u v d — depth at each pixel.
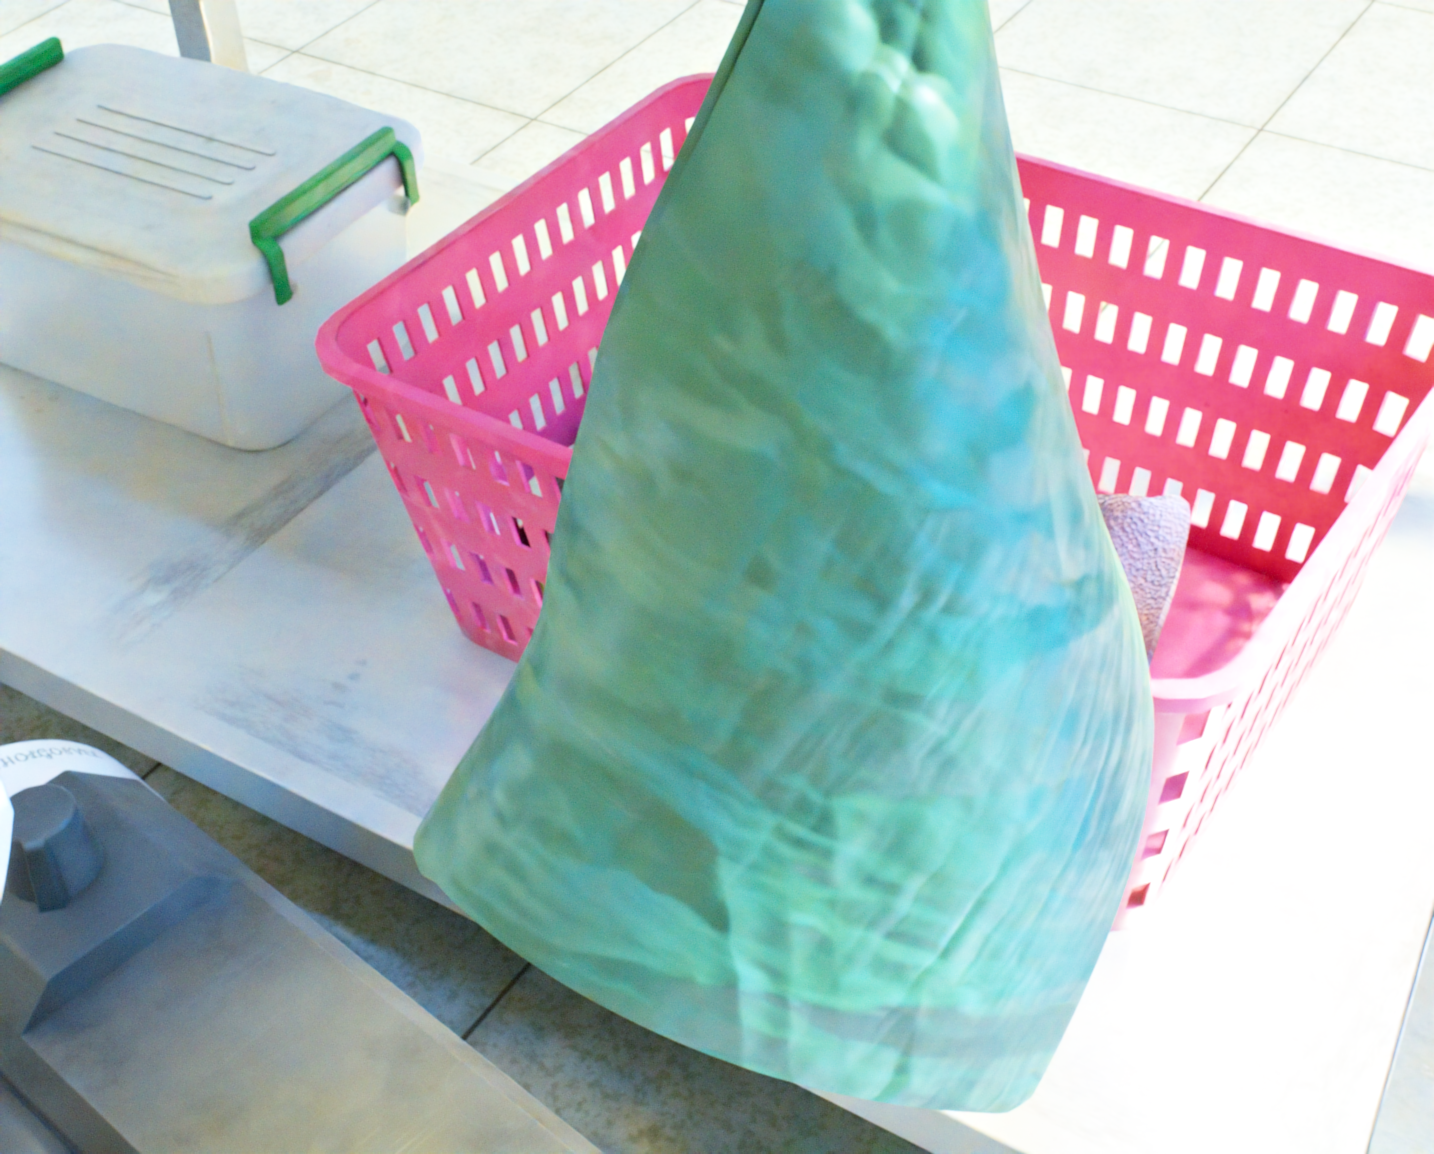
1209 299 1.123
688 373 0.508
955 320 0.498
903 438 0.507
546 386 1.205
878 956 0.582
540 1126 0.881
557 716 0.558
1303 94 1.938
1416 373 1.070
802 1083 0.597
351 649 1.166
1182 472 1.178
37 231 1.251
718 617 0.530
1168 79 1.973
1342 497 1.126
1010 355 0.512
